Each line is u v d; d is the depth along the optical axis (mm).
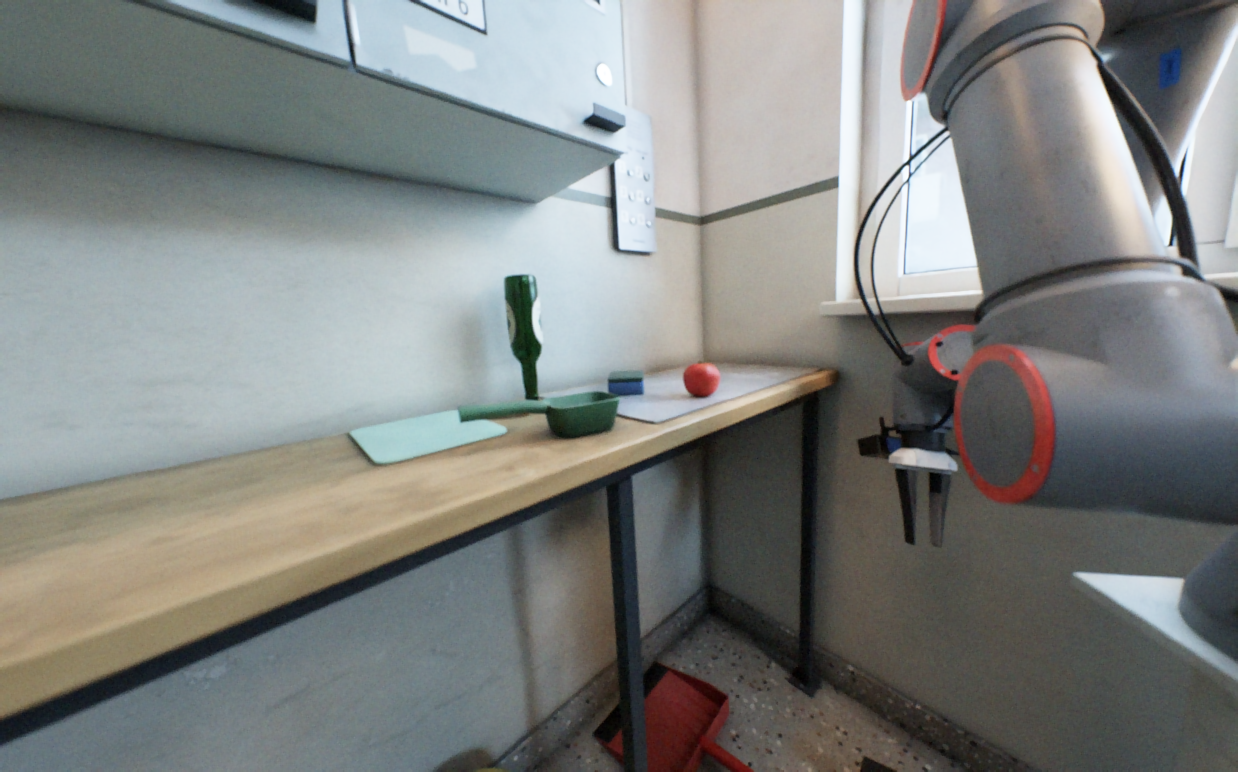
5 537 289
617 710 908
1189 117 354
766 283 934
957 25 356
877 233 533
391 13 339
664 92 924
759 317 960
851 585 882
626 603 479
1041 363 241
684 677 966
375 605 591
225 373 464
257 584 226
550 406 445
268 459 442
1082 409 222
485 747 734
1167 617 280
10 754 383
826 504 899
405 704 631
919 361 552
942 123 407
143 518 307
